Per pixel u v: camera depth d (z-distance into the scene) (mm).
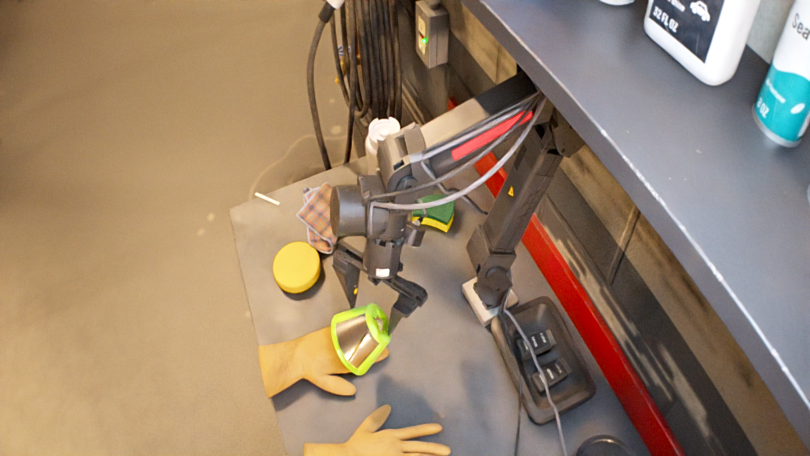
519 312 935
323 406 862
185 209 2350
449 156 676
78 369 1832
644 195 337
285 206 1137
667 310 698
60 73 3172
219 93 2892
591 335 895
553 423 837
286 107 2787
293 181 2446
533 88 656
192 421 1733
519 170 777
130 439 1675
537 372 877
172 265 2153
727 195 326
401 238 764
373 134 940
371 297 995
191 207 2357
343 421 847
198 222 2300
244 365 1875
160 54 3201
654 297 721
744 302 273
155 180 2473
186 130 2701
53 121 2830
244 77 2978
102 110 2861
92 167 2551
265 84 2925
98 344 1906
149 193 2419
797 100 332
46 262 2158
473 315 968
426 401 868
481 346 929
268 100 2831
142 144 2646
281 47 3161
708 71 393
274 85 2915
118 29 3475
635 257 744
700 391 660
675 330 690
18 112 2926
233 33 3300
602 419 836
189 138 2659
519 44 438
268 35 3258
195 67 3074
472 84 1125
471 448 816
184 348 1911
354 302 855
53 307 2006
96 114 2840
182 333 1951
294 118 2728
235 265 2153
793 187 331
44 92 3042
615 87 397
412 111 1564
